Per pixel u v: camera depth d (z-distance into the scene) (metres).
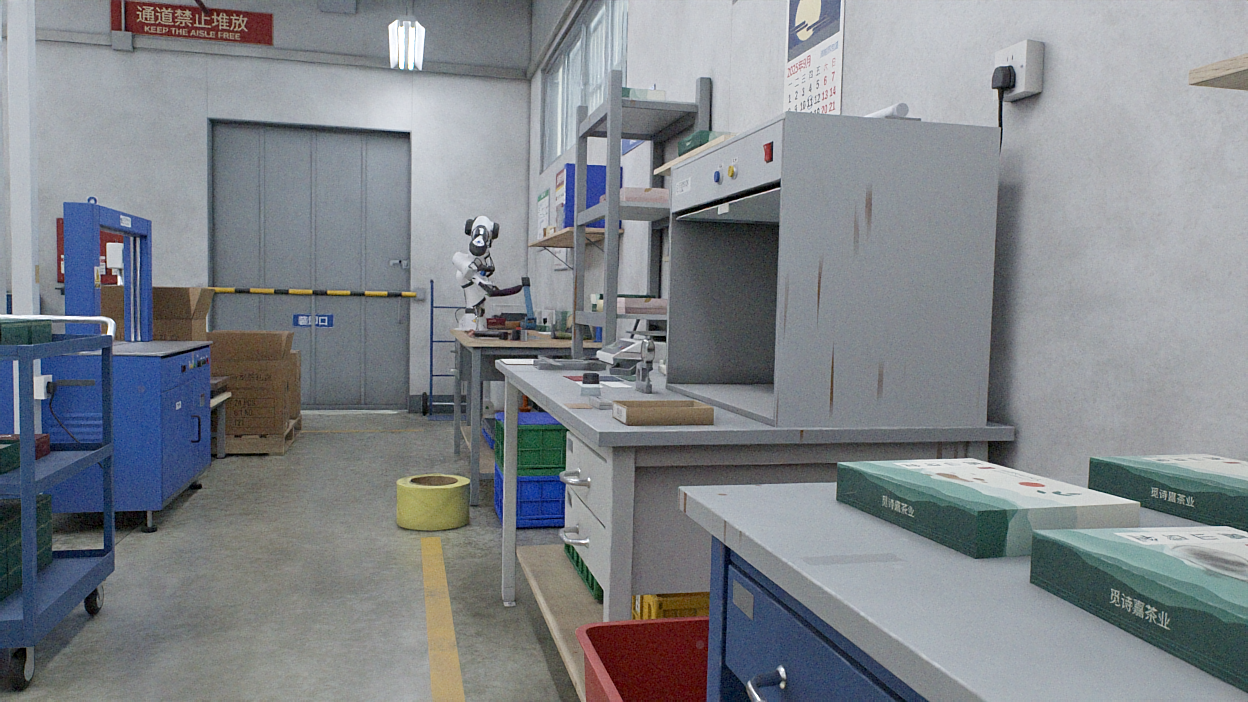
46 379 3.543
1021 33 1.623
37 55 7.061
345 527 3.971
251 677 2.399
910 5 1.981
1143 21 1.355
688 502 0.982
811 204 1.517
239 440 5.629
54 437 3.670
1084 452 1.465
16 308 3.486
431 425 7.190
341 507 4.343
